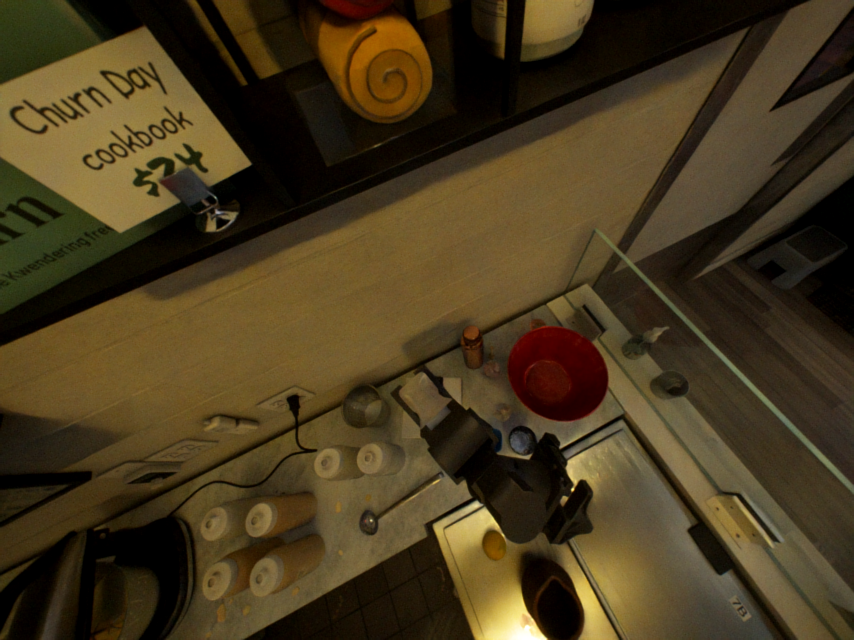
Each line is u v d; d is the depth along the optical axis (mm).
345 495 941
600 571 802
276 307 565
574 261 993
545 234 777
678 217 1283
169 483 1002
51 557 713
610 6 277
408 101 212
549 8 211
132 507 1028
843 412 1648
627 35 252
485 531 870
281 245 463
